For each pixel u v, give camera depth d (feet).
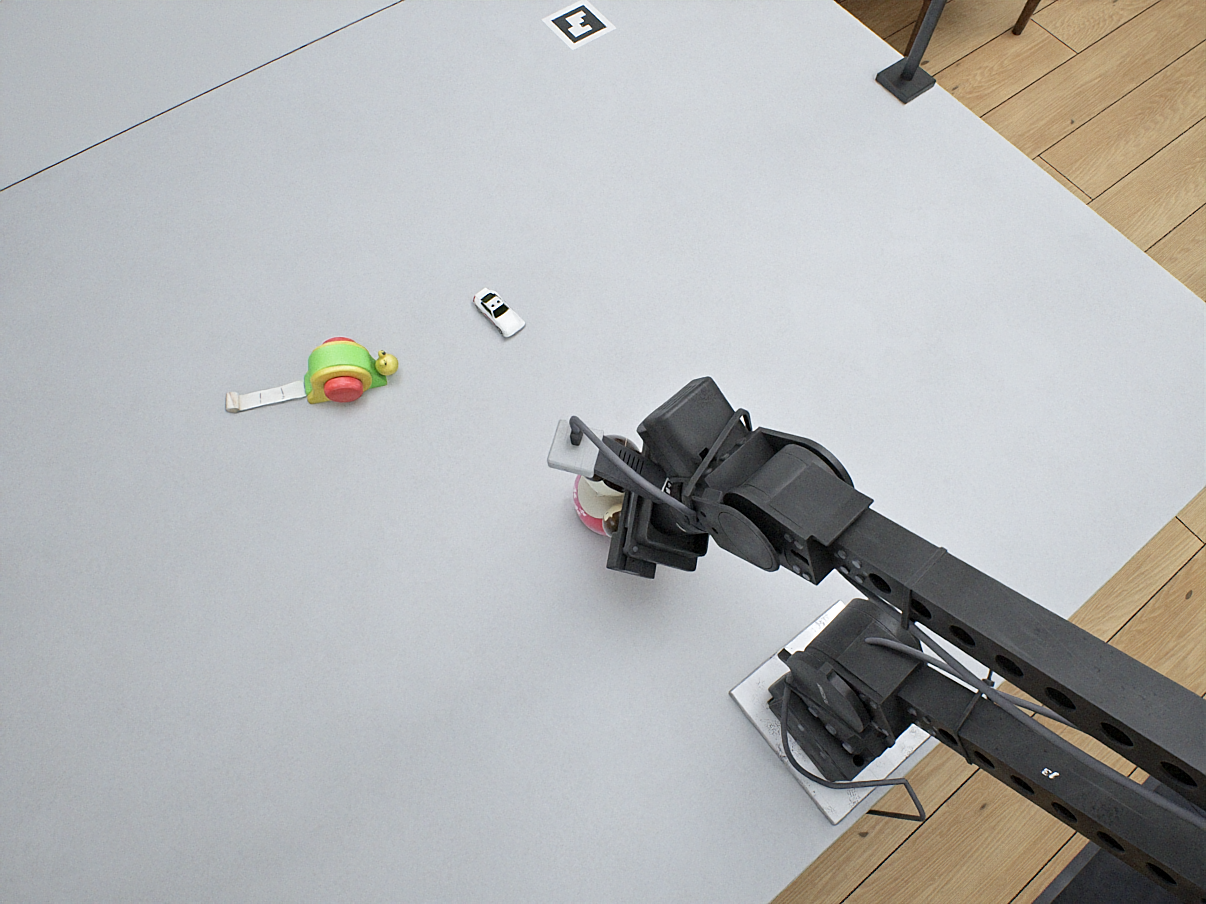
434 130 3.329
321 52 3.503
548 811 2.283
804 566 1.580
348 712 2.380
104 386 2.806
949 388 2.880
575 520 2.643
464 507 2.653
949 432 2.808
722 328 2.962
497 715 2.387
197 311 2.941
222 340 2.893
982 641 1.301
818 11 3.684
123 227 3.091
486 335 2.926
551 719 2.386
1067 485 2.735
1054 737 1.258
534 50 3.536
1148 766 1.148
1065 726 4.875
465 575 2.559
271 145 3.277
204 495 2.649
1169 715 1.114
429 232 3.112
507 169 3.251
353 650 2.454
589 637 2.488
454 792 2.297
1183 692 1.129
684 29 3.613
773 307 3.005
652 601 2.539
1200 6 7.640
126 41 3.032
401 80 3.443
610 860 2.235
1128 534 2.667
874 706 1.773
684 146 3.323
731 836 2.267
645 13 3.651
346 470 2.697
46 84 2.966
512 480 2.696
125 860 2.203
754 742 2.372
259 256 3.048
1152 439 2.815
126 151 3.249
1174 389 2.901
